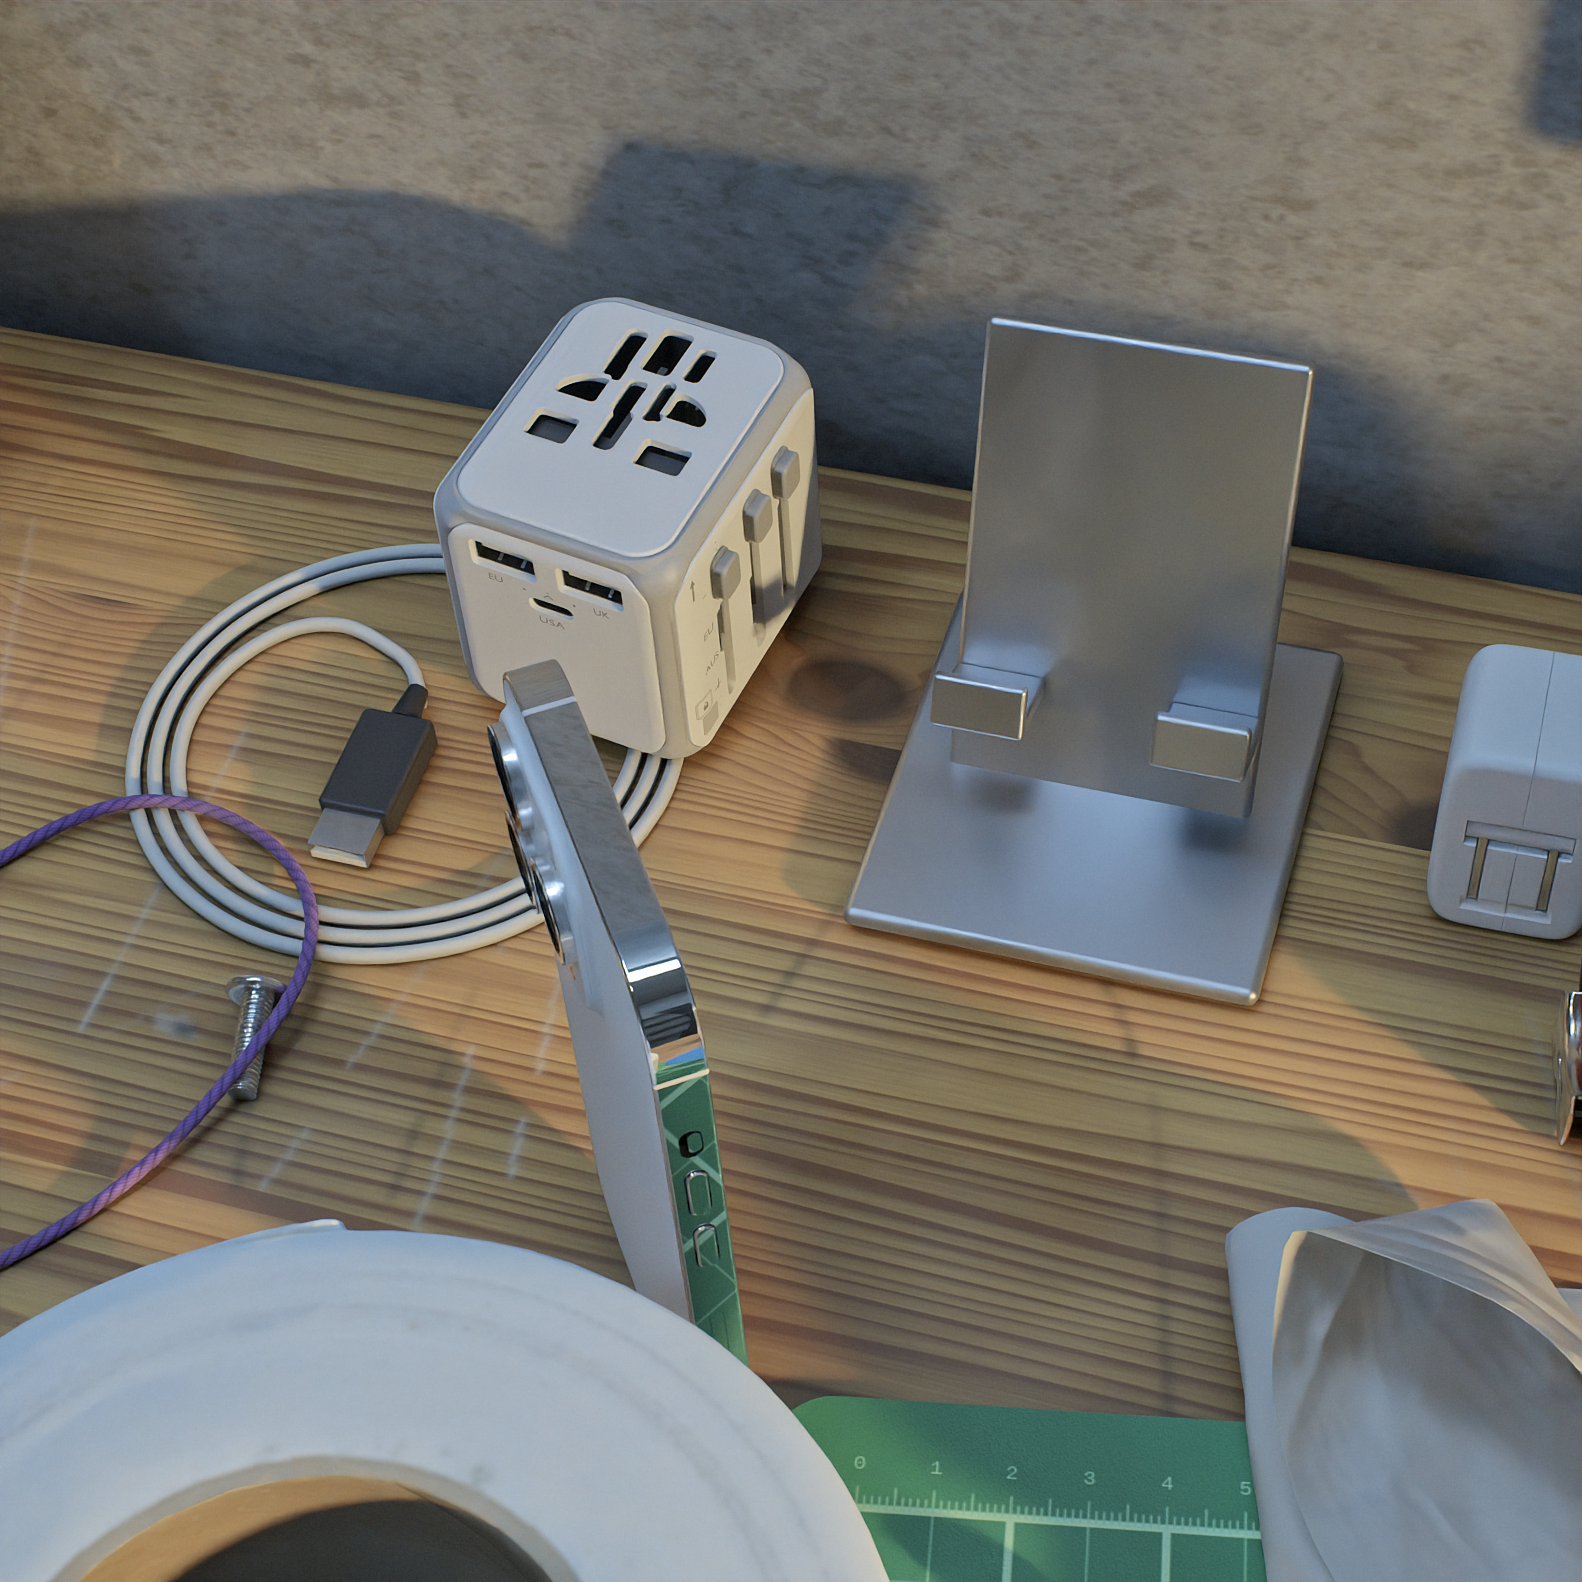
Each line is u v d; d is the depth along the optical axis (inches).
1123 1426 19.78
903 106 23.34
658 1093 15.61
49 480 26.38
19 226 27.38
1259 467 21.41
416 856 23.40
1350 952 22.28
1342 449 24.68
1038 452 21.86
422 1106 21.89
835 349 25.52
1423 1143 21.18
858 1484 19.63
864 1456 19.75
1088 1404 20.03
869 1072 21.85
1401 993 22.01
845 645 24.56
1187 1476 19.53
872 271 24.73
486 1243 16.16
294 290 26.94
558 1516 15.03
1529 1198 20.84
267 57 24.91
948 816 23.03
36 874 23.51
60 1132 21.93
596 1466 15.20
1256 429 21.27
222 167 26.04
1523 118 21.75
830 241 24.61
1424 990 22.02
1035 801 23.08
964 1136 21.44
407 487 26.06
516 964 22.67
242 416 26.77
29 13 25.33
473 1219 21.24
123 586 25.49
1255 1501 19.39
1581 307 22.87
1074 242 23.86
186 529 25.89
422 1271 16.04
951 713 22.24
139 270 27.35
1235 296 23.79
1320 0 21.50
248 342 27.65
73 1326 16.01
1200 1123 21.40
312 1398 15.58
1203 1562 19.14
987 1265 20.76
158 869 23.33
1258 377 21.08
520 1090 21.93
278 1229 16.33
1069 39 22.40
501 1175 21.46
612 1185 20.05
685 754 23.58
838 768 23.72
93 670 24.88
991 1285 20.65
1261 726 22.31
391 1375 15.63
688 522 22.14
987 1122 21.51
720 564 22.35
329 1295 15.99
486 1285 15.95
